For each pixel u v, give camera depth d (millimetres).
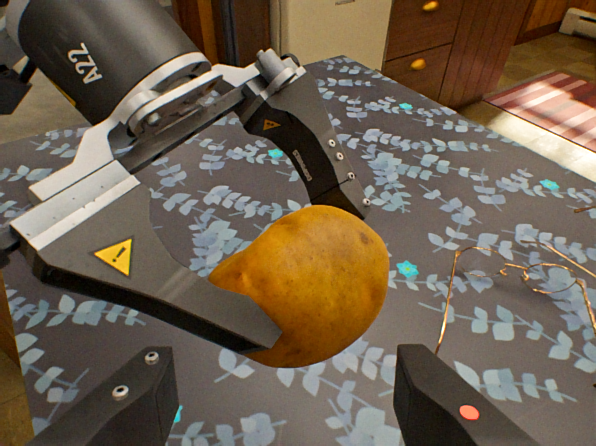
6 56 180
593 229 520
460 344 398
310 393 361
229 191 569
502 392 363
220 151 642
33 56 156
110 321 412
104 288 148
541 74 2746
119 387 113
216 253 482
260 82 201
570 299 439
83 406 109
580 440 335
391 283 452
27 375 370
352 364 381
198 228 513
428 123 714
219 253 482
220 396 358
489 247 495
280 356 178
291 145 219
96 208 135
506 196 567
